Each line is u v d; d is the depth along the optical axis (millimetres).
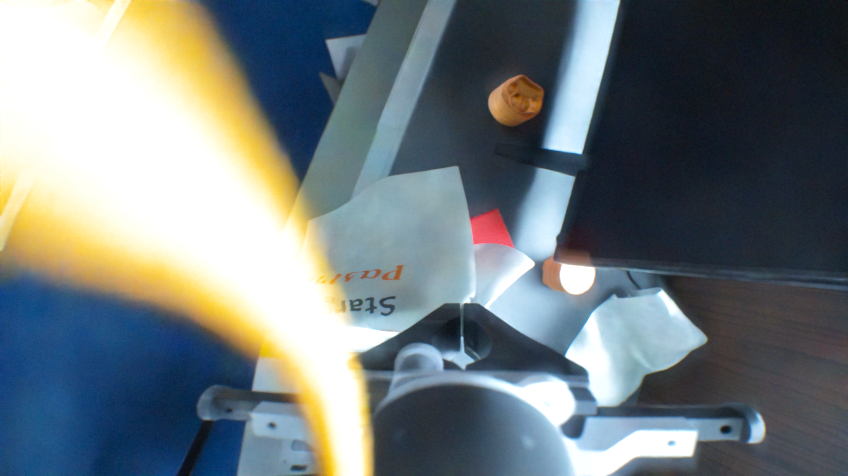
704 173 235
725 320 440
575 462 82
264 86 1114
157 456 990
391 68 899
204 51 1043
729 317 437
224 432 1065
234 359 1080
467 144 363
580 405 96
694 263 221
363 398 103
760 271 185
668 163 265
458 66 359
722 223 213
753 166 206
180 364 1021
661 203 259
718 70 249
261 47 1108
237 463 1077
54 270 900
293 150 1151
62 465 893
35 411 873
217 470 1054
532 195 395
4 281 853
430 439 62
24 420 862
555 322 409
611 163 322
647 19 340
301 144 1160
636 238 269
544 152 362
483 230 365
